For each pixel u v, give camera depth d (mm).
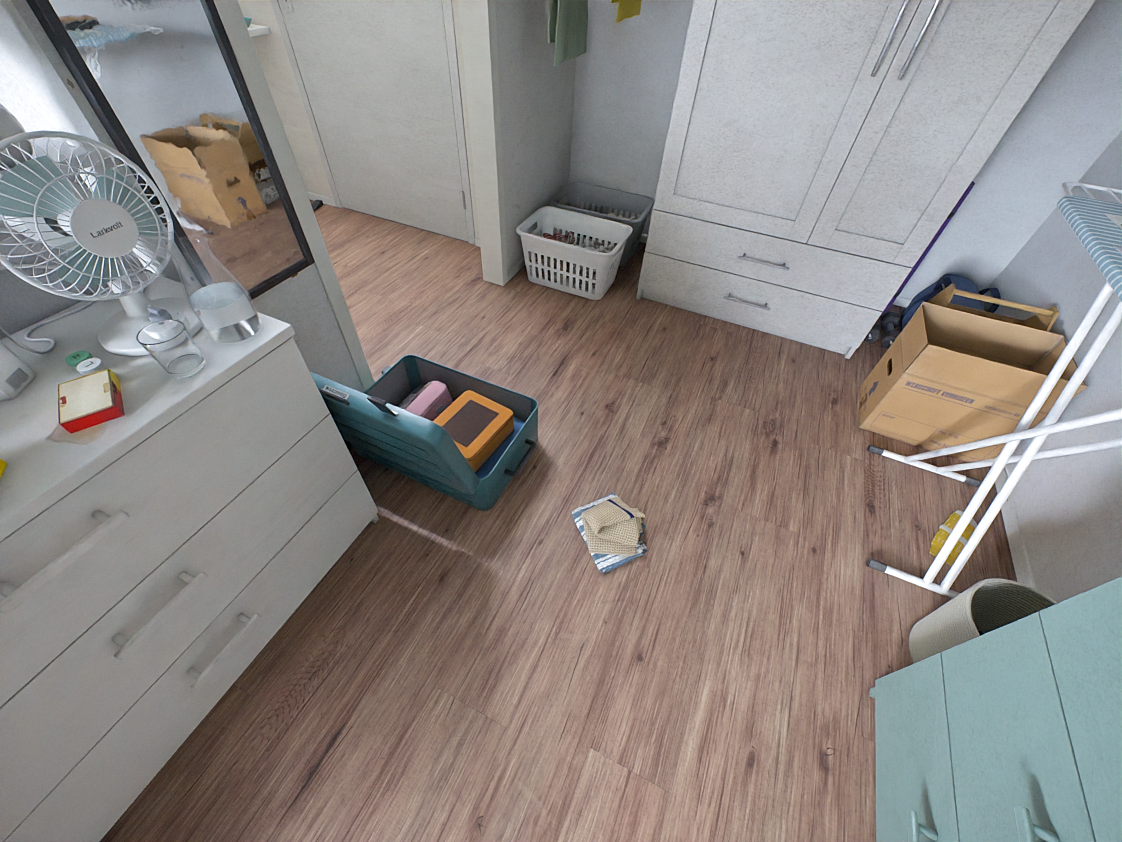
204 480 806
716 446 1654
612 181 2519
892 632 1237
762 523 1448
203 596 889
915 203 1545
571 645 1187
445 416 1469
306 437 991
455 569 1312
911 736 915
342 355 1473
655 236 1999
